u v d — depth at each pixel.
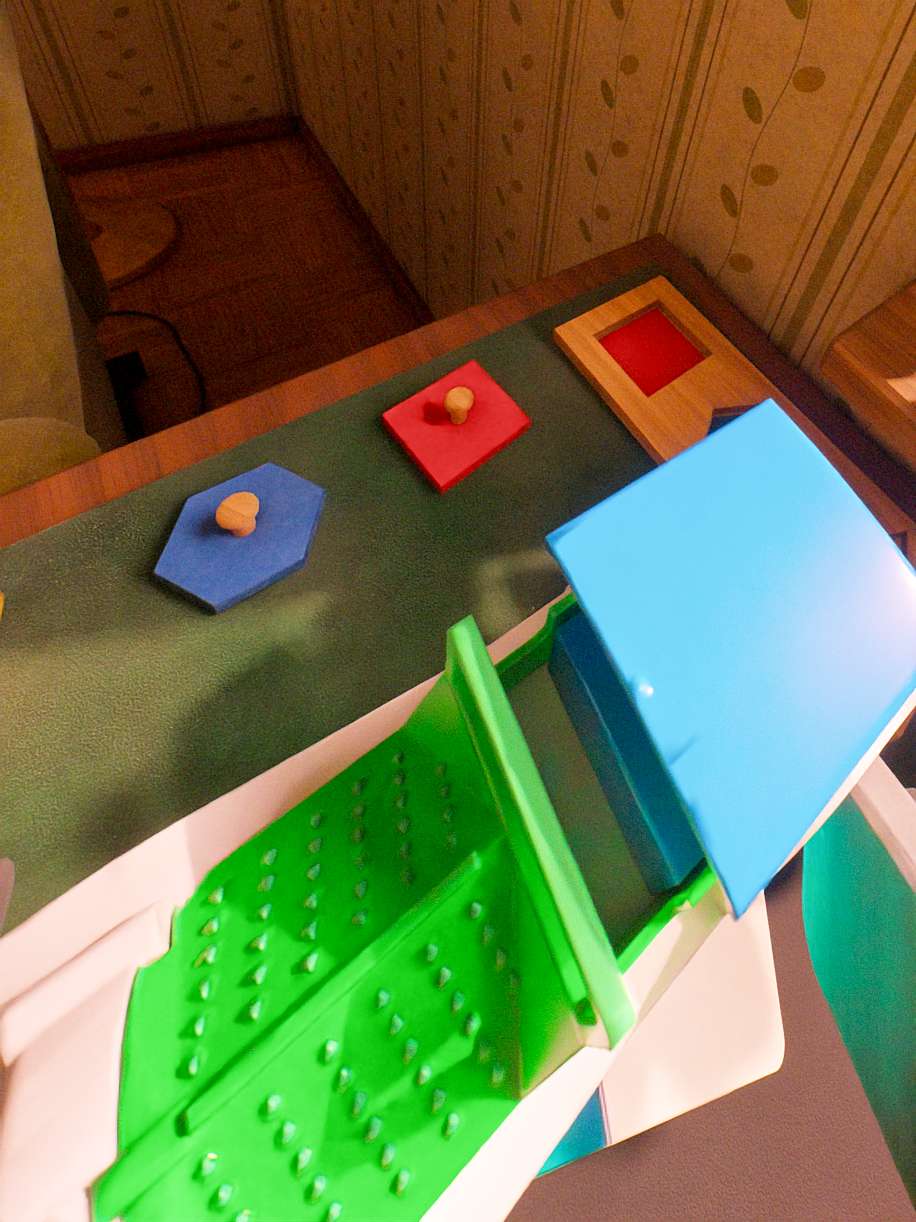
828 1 0.402
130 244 1.188
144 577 0.287
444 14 0.815
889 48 0.381
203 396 1.031
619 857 0.070
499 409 0.386
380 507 0.335
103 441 0.669
